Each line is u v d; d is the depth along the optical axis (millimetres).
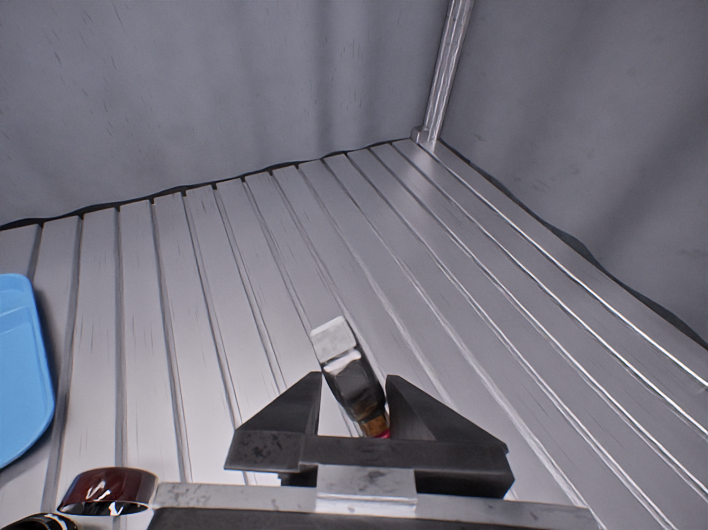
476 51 600
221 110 554
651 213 433
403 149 724
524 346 419
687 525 311
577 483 326
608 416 366
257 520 73
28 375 385
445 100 687
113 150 532
